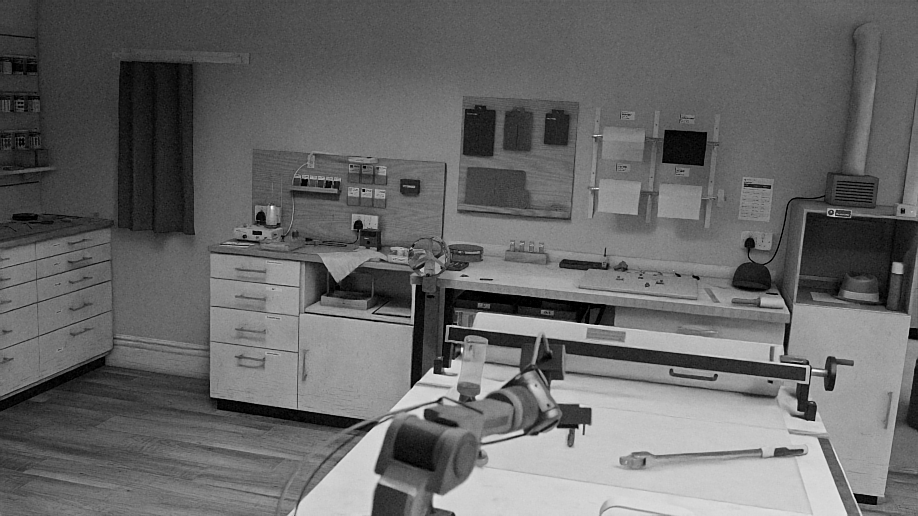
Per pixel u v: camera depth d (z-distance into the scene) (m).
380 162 4.767
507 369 2.693
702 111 4.368
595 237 4.594
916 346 6.887
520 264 4.514
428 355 4.721
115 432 4.398
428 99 4.690
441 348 4.895
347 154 4.723
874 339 3.860
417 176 4.730
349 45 4.747
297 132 4.897
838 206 4.049
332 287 4.883
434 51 4.641
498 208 4.640
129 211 5.133
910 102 4.134
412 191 4.716
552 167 4.576
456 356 2.782
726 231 4.431
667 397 2.510
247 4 4.848
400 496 0.954
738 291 4.132
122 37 5.063
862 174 4.094
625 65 4.421
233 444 4.338
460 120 4.667
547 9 4.469
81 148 5.243
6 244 4.399
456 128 4.679
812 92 4.232
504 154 4.625
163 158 4.979
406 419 1.022
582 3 4.423
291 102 4.877
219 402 4.781
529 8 4.489
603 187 4.393
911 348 6.820
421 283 4.095
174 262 5.212
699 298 3.936
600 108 4.470
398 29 4.669
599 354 2.499
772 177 4.337
